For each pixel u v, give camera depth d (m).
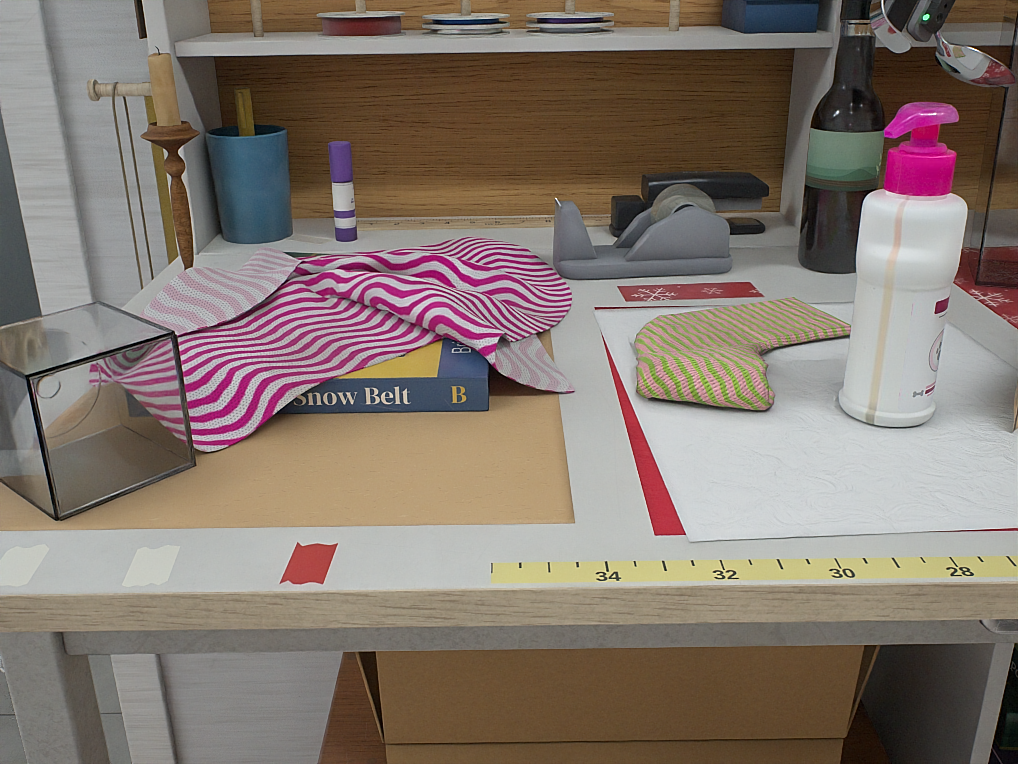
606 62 0.989
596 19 0.894
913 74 0.995
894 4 0.685
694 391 0.583
